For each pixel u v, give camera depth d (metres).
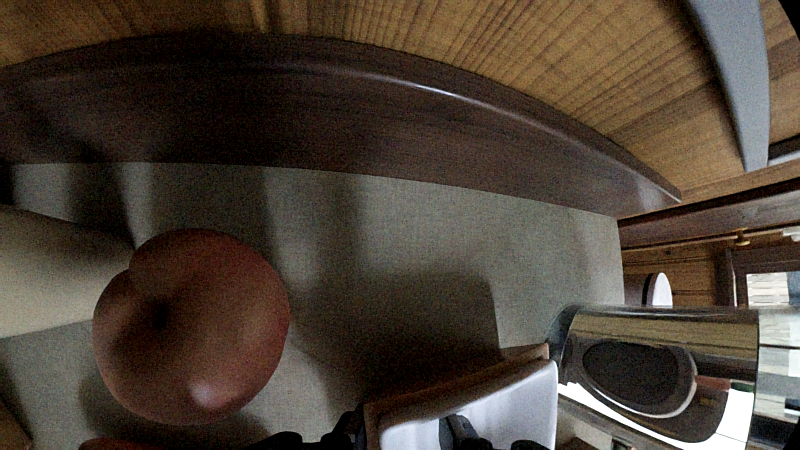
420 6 0.056
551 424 0.097
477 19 0.059
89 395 0.071
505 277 0.163
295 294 0.124
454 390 0.100
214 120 0.081
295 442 0.062
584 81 0.074
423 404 0.092
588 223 0.206
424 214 0.154
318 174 0.141
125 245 0.094
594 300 0.189
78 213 0.090
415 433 0.104
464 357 0.143
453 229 0.158
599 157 0.100
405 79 0.069
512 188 0.159
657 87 0.063
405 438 0.099
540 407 0.105
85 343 0.078
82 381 0.071
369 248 0.141
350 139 0.105
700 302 0.670
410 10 0.058
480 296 0.154
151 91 0.057
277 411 0.107
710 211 0.172
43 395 0.055
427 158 0.122
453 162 0.125
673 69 0.051
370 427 0.087
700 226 0.342
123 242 0.094
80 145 0.075
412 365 0.133
